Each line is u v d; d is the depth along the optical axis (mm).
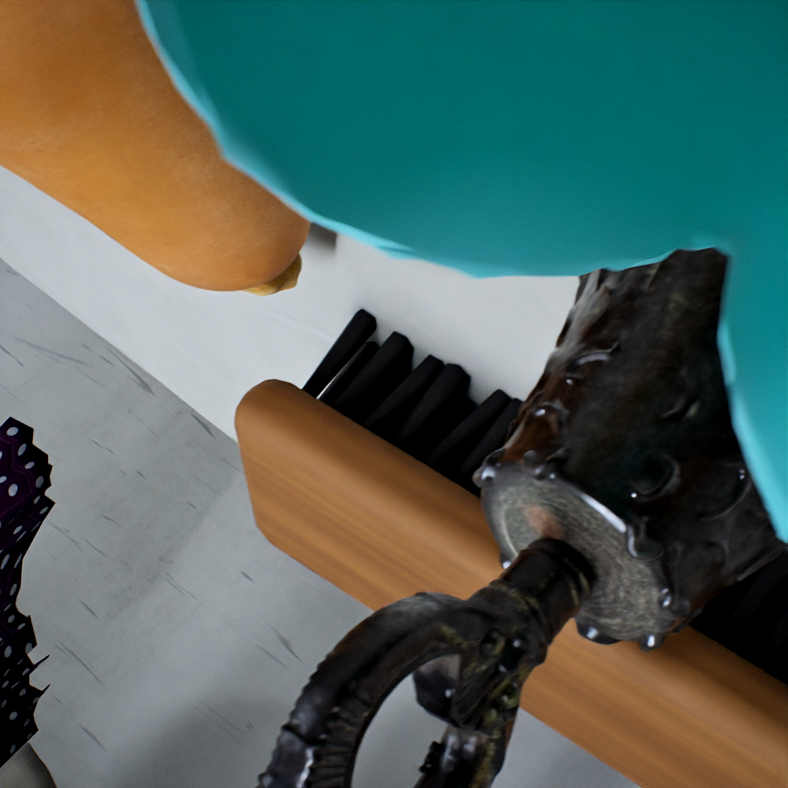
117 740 1786
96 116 312
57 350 1980
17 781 1249
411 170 107
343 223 105
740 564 286
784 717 322
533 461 279
